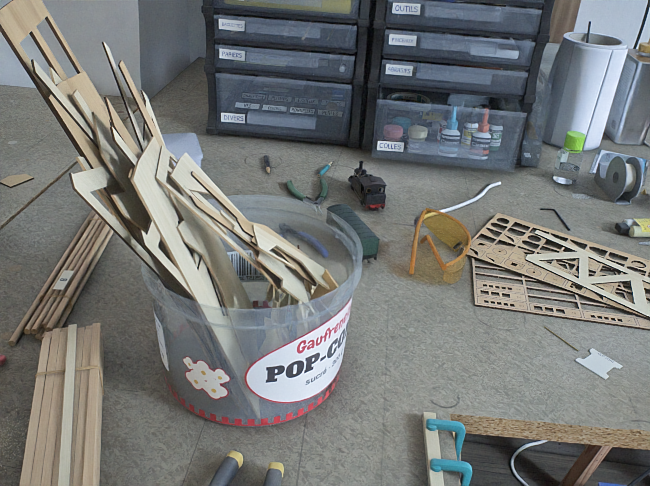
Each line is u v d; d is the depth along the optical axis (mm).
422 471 590
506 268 888
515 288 851
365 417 644
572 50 1219
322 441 614
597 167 1160
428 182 1126
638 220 1001
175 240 546
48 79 474
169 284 560
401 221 998
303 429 626
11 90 1416
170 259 575
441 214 1025
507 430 659
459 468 577
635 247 968
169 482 566
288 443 610
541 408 668
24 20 491
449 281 862
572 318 802
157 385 666
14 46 456
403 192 1086
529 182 1148
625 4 1547
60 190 1026
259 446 605
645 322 801
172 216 563
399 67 1134
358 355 724
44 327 721
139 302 786
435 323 781
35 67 460
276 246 634
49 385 609
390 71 1140
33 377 667
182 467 580
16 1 490
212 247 668
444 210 1028
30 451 543
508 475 1560
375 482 577
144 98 676
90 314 761
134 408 638
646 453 1642
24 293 789
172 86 1502
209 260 634
